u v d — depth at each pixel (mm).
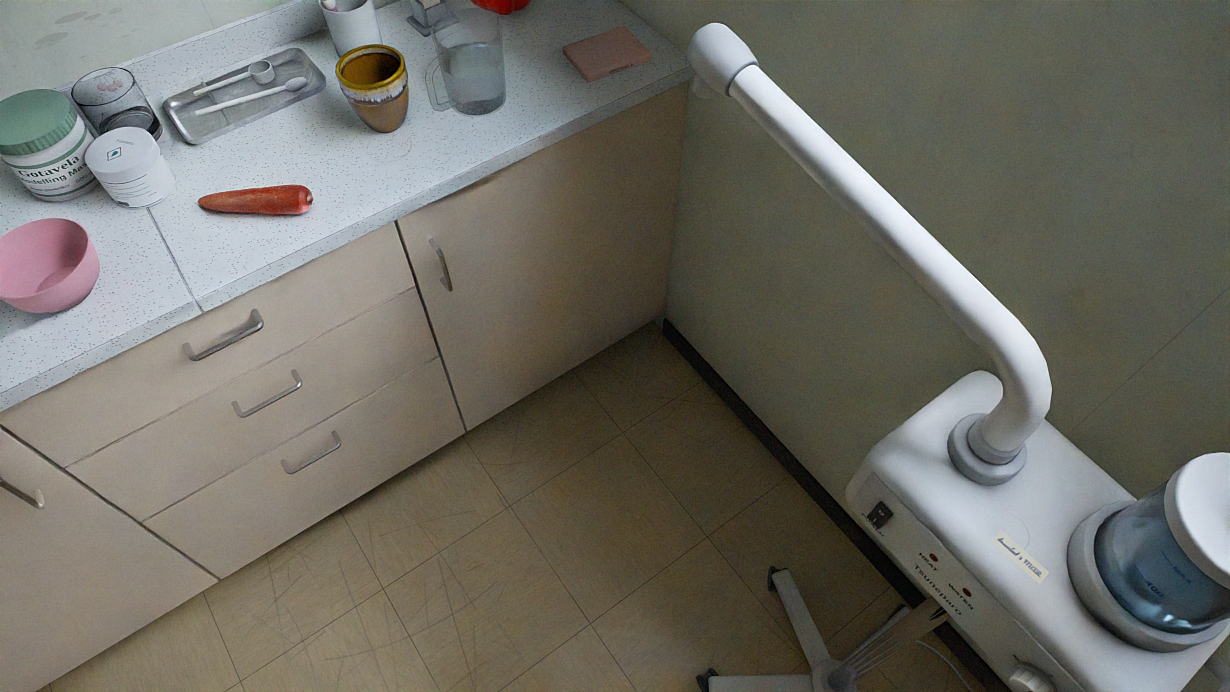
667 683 1460
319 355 1201
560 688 1453
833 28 975
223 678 1455
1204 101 664
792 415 1577
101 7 1077
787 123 707
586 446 1737
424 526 1628
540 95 1196
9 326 943
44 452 1003
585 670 1472
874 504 757
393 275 1178
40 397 940
